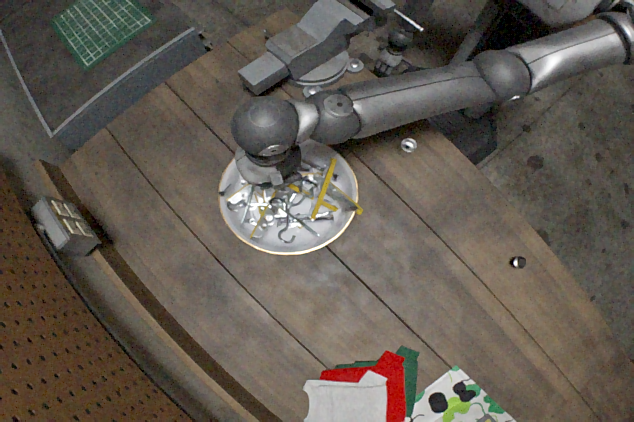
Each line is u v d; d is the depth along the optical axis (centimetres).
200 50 95.4
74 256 61.8
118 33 86.5
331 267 77.4
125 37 86.2
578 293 76.3
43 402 26.2
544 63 49.5
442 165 80.5
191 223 78.6
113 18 87.5
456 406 72.7
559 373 73.4
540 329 75.2
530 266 77.3
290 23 85.9
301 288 76.8
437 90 47.8
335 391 71.7
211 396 62.7
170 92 83.1
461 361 74.4
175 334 69.4
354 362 74.5
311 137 47.3
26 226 48.6
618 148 177.8
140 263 77.3
